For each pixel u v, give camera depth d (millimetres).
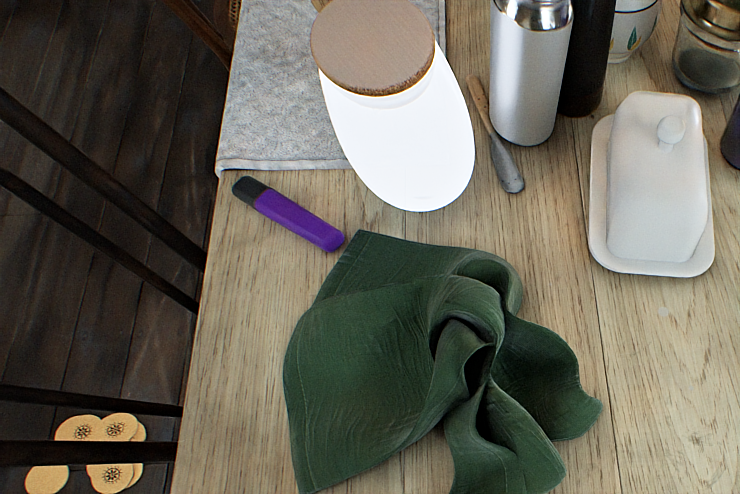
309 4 434
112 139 1271
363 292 297
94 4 1417
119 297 1131
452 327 279
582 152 409
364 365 327
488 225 378
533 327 292
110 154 1256
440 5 447
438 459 317
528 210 386
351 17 266
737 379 352
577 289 366
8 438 1012
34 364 1066
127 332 1106
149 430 1040
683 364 353
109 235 1181
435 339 307
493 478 288
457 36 442
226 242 355
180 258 1176
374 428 306
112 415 1033
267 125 386
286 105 395
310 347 319
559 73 344
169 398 1065
